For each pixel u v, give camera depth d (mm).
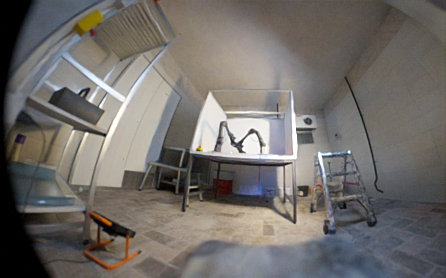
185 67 2045
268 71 2328
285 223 960
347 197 821
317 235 683
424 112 755
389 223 565
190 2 986
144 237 339
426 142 722
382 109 1390
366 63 1653
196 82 2510
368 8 1000
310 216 1103
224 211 1184
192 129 2717
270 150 2197
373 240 450
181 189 1849
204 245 177
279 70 2300
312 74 2359
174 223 631
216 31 1467
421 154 766
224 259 154
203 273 105
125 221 368
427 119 721
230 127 2370
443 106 542
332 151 2910
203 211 1055
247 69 2266
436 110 618
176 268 249
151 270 177
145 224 457
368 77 1642
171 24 1187
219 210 1190
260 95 3098
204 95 3016
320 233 707
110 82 702
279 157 1233
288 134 1861
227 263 144
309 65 2142
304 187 2218
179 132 2207
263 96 3140
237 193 2426
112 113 753
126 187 848
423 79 731
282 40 1682
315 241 227
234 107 3492
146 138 1303
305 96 3101
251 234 727
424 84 727
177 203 1083
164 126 1707
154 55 1322
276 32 1554
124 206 519
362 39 1461
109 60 627
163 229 499
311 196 2174
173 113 1941
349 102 2247
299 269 137
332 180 2666
